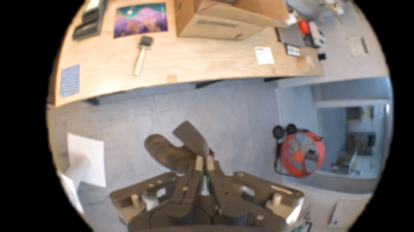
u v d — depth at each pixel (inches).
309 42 46.15
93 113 43.05
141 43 20.98
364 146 174.41
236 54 31.60
